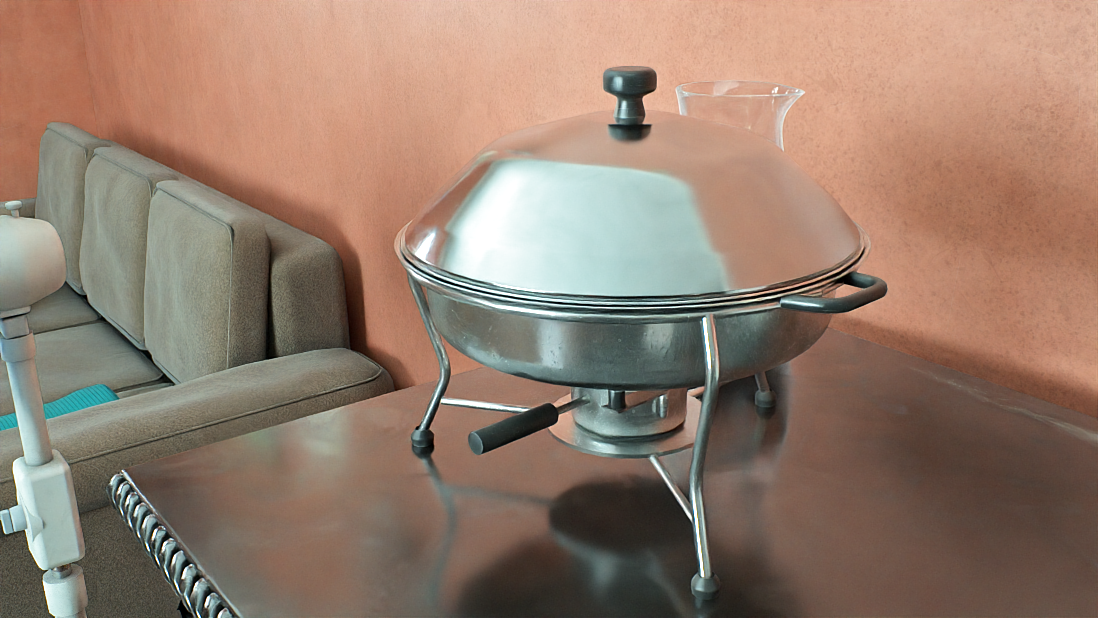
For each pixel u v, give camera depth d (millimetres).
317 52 1982
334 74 1944
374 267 1977
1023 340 953
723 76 1178
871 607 606
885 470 758
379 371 1916
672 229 591
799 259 606
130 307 2341
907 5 976
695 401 779
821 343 992
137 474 774
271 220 2150
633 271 579
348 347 2041
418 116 1732
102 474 1622
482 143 1597
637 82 665
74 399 2127
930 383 900
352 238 2027
